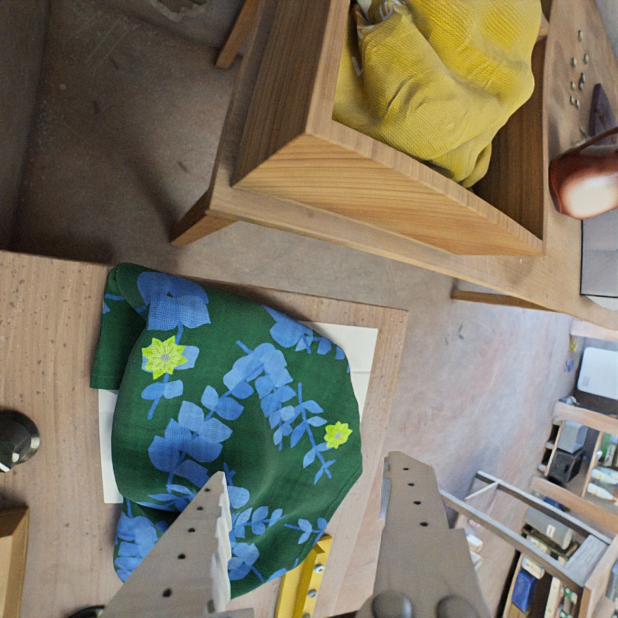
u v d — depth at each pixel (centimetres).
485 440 195.6
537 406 237.8
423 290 146.8
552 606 247.4
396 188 18.6
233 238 104.1
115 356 15.1
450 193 18.0
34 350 13.6
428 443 163.1
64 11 70.1
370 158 15.1
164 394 14.8
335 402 21.0
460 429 176.8
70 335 14.5
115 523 16.1
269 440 18.5
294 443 20.4
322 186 20.6
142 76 82.2
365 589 160.8
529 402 226.1
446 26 16.2
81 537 15.1
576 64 54.9
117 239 87.0
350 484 24.3
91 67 74.8
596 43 59.2
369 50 17.8
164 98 86.9
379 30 17.0
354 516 25.4
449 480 181.0
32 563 14.0
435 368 157.2
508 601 278.4
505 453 217.9
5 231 67.2
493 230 22.4
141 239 90.5
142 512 15.3
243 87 23.0
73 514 14.8
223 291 16.7
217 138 97.2
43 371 13.9
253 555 20.5
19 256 12.8
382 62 17.9
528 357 212.7
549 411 258.3
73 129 75.4
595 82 61.3
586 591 96.5
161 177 90.9
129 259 89.4
